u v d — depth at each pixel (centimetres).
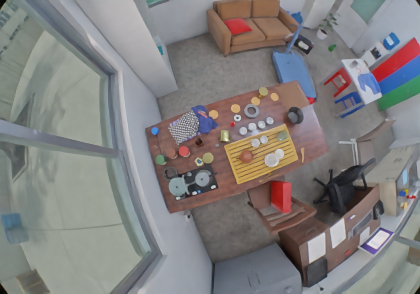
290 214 104.6
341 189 136.5
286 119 124.1
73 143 50.1
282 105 126.2
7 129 15.5
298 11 176.6
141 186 94.4
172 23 182.4
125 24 79.7
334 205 135.1
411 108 104.3
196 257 130.5
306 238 110.5
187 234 138.7
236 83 208.6
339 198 118.1
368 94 121.1
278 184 120.3
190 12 171.1
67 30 43.8
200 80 212.2
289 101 126.4
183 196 118.9
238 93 206.0
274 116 125.1
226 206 184.6
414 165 82.3
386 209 100.4
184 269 93.9
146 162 115.3
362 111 191.1
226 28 158.1
